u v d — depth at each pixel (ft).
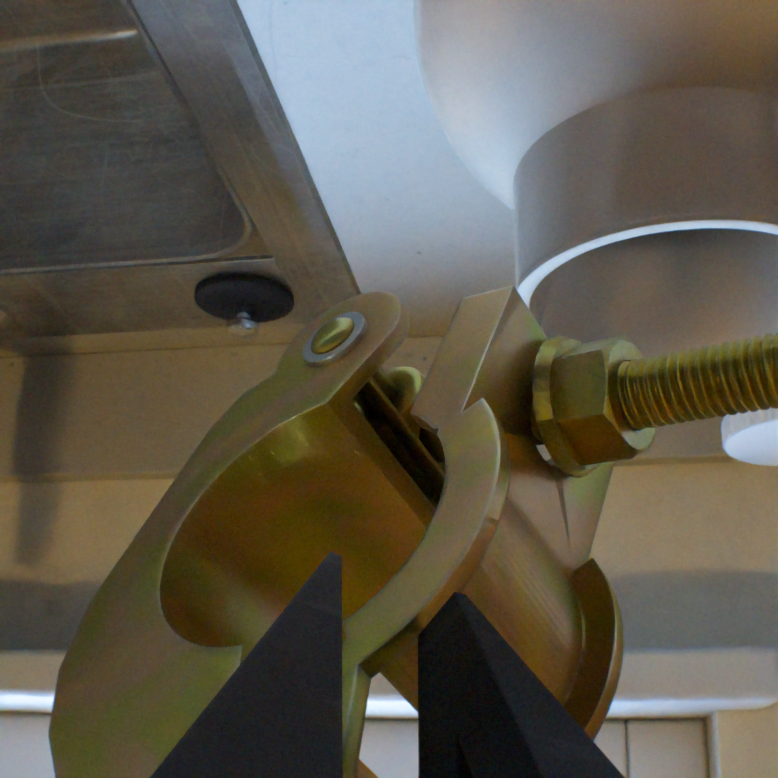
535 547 0.555
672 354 0.572
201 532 0.596
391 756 2.273
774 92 0.865
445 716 0.409
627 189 0.840
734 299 1.050
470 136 1.003
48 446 2.414
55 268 2.083
